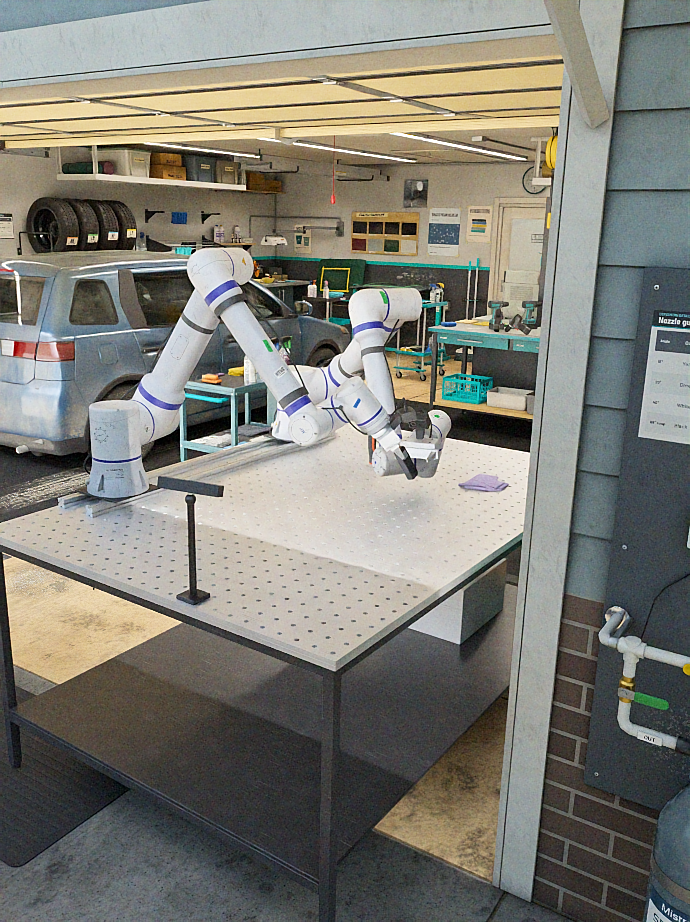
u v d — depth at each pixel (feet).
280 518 8.708
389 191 37.166
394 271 37.901
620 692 5.841
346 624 6.442
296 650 6.090
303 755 8.074
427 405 27.434
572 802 6.937
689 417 5.701
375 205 37.689
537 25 5.708
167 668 9.576
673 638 6.101
